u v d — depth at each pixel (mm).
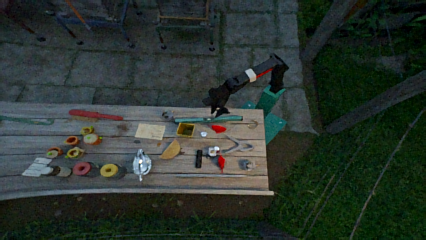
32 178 1265
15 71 2470
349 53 2685
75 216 1897
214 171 1297
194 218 1853
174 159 1321
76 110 1368
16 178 1266
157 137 1377
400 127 2307
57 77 2460
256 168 1312
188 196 1972
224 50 2696
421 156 2188
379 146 2203
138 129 1396
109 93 2395
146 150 1340
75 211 1911
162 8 2185
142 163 1287
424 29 2724
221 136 1391
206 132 1400
